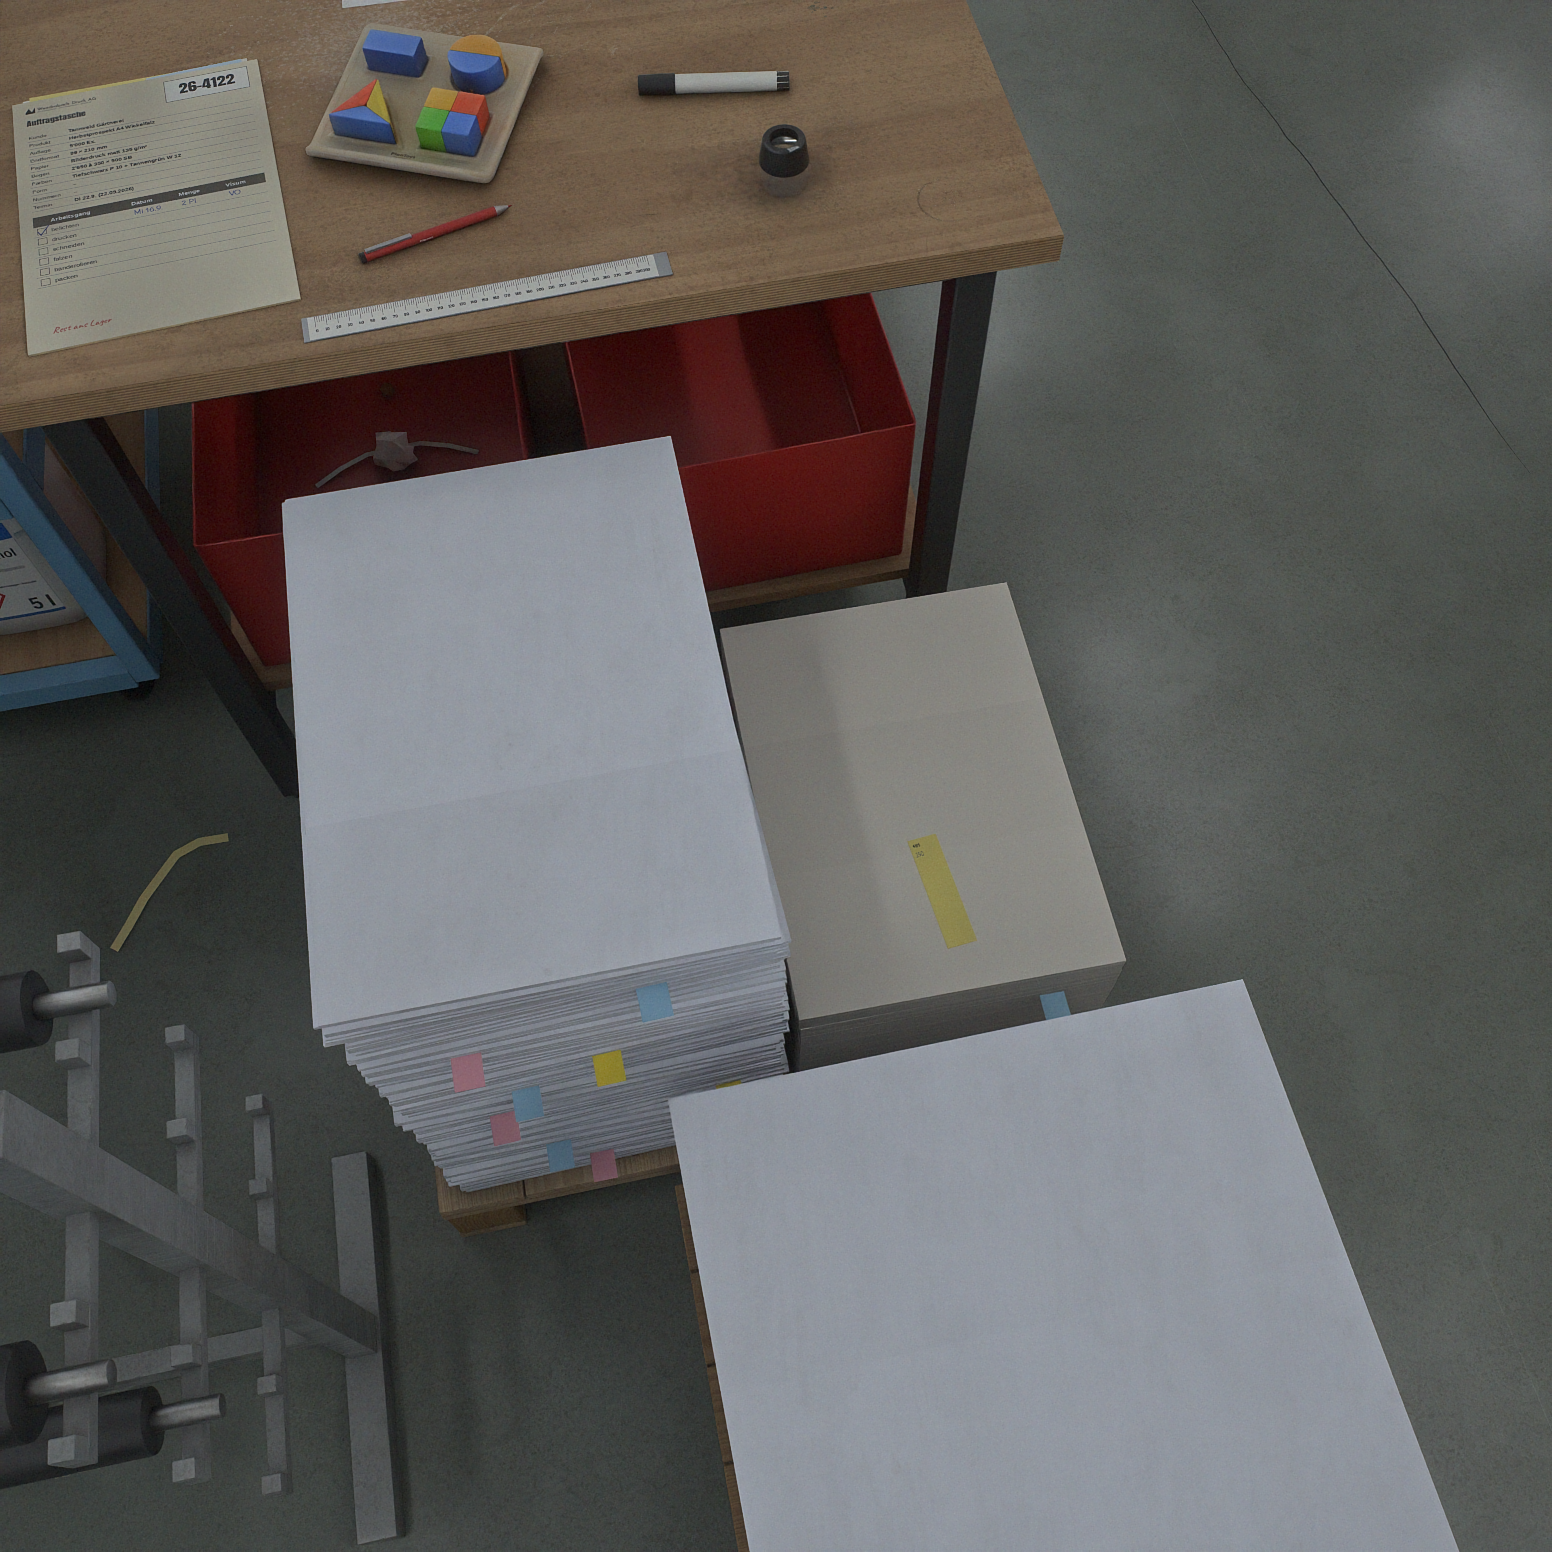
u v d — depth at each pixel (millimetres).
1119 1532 1087
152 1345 1649
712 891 1155
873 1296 1165
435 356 1282
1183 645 2053
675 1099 1240
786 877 1485
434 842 1178
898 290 2369
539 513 1327
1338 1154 1727
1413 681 2021
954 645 1609
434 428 1963
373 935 1142
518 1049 1234
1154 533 2142
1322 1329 1149
